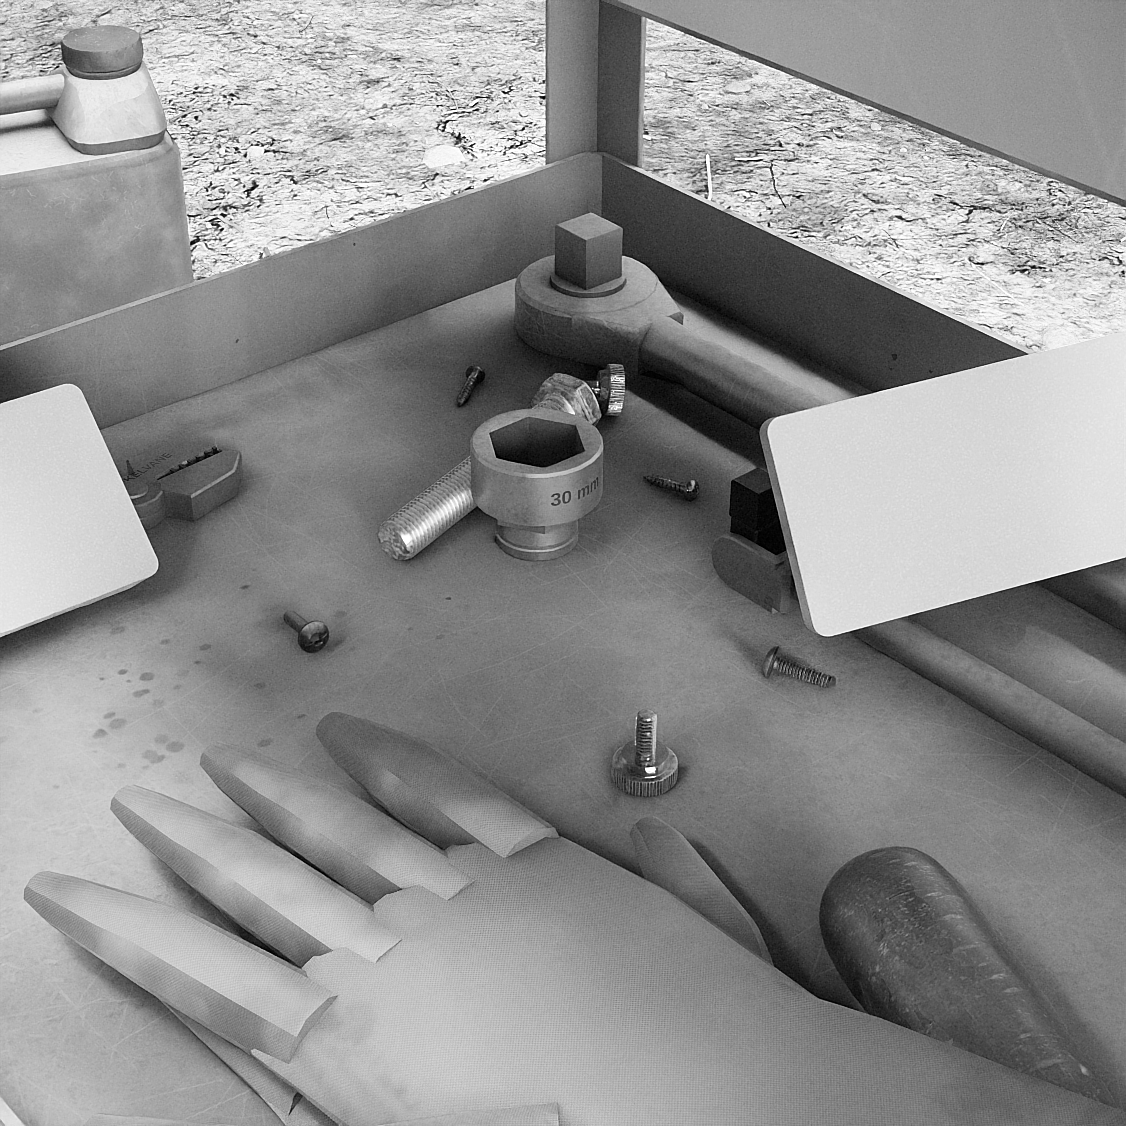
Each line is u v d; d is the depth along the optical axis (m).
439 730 0.646
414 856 0.531
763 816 0.613
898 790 0.623
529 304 0.829
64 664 0.673
